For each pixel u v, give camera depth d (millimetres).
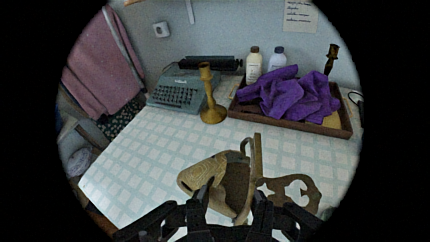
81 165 898
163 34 677
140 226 76
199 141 450
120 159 449
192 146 440
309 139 384
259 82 500
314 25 431
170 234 95
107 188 378
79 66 590
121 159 449
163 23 642
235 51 642
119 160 447
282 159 360
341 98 428
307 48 503
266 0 444
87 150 989
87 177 414
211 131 471
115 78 787
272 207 96
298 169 332
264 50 585
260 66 531
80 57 579
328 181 294
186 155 421
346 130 365
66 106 922
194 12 578
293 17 447
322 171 314
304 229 71
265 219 76
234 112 470
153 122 555
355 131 364
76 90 599
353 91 485
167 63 866
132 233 68
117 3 657
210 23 590
